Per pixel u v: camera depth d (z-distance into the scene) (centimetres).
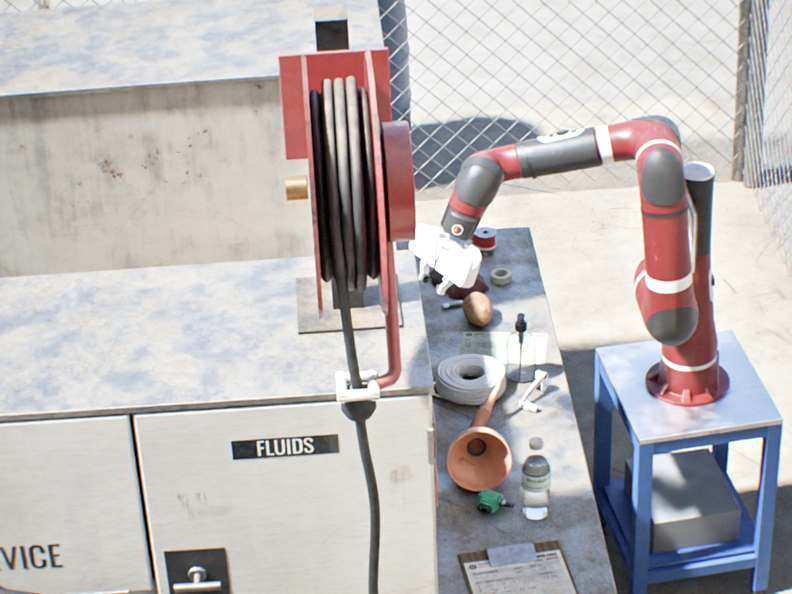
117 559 403.7
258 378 390.3
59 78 502.1
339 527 402.8
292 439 390.5
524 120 754.4
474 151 735.8
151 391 388.0
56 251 522.5
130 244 522.9
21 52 515.9
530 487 466.0
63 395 387.9
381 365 392.4
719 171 708.0
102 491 394.4
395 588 412.3
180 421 386.6
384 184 355.3
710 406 503.5
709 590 532.1
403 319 405.5
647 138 460.9
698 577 536.7
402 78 697.6
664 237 461.2
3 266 523.8
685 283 468.4
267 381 389.4
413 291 413.9
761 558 521.6
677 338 476.5
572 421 502.7
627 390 510.7
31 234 519.3
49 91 496.6
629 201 702.2
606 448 540.5
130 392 388.0
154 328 406.2
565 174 719.5
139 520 398.8
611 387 515.9
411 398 387.2
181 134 506.8
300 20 524.1
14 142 504.7
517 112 759.9
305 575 408.9
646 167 455.5
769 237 679.2
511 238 576.1
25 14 535.5
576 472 485.6
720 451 548.1
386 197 355.0
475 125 752.4
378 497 372.0
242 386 388.3
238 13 529.4
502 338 534.2
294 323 405.8
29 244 520.8
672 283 467.1
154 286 419.3
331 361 394.2
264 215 520.9
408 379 388.2
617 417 598.1
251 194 517.4
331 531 403.2
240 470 393.7
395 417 389.3
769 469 506.0
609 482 546.9
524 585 451.4
